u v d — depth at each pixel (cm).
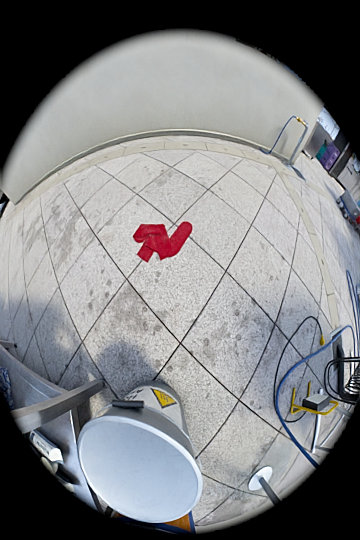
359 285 67.2
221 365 52.2
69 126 68.5
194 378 50.4
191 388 49.1
